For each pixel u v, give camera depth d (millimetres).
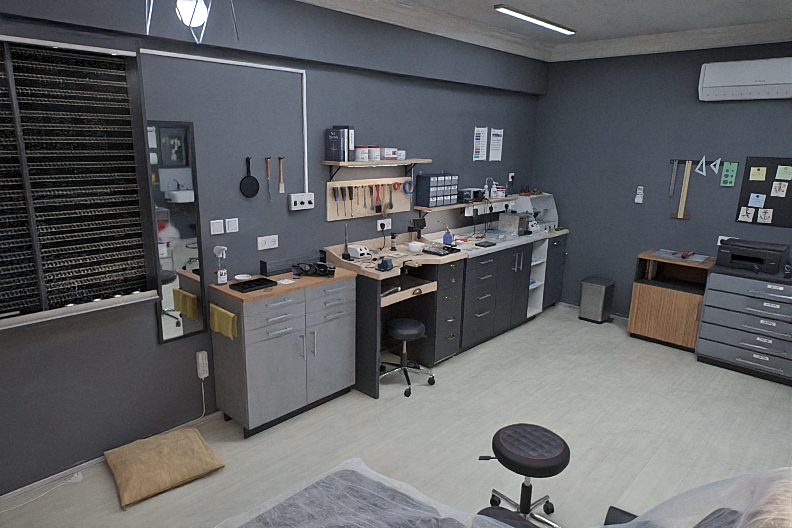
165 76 2788
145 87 2725
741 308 4099
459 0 3638
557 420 3448
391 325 3776
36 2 2260
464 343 4360
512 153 5459
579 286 5655
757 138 4380
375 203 4054
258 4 2998
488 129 5062
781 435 3344
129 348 2908
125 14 2514
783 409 3670
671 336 4647
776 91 4125
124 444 2987
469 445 3145
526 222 4981
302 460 2965
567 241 5665
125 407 2952
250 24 2984
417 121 4298
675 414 3563
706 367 4317
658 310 4686
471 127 4855
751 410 3644
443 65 4266
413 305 4160
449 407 3579
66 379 2702
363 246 3869
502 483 2808
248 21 2972
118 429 2946
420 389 3823
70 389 2725
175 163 2897
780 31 4134
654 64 4814
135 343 2927
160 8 2622
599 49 5078
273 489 2720
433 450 3086
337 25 3426
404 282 4077
